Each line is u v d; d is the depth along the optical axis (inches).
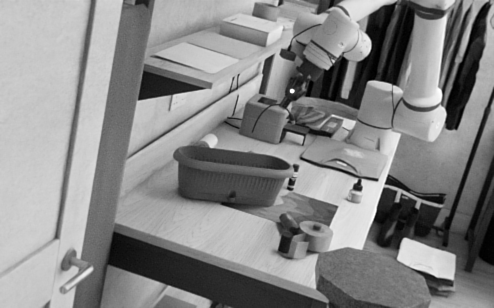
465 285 167.96
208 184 90.78
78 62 56.09
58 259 62.30
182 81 76.13
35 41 49.57
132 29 69.19
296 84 89.95
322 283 65.51
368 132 126.17
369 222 97.25
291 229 86.69
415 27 111.58
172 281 84.63
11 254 55.31
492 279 174.22
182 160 88.90
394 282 67.40
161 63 78.17
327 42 87.71
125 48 68.99
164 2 85.86
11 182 52.16
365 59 186.42
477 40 161.49
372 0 102.48
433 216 185.87
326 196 102.68
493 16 180.68
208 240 82.12
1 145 49.50
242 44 96.17
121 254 85.45
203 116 111.34
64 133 57.42
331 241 89.02
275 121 117.93
